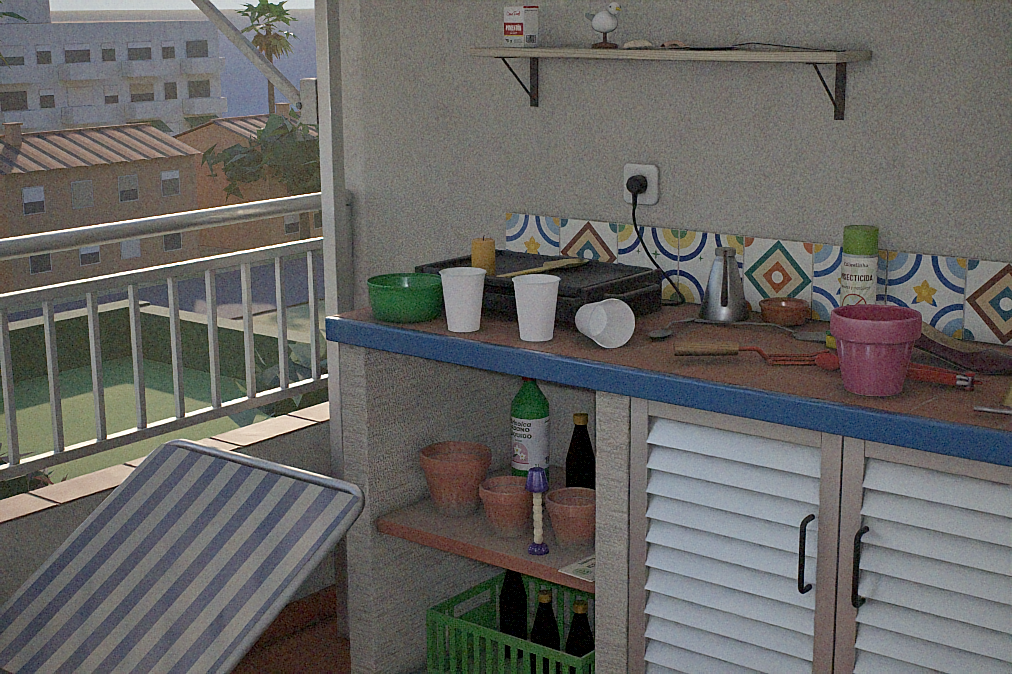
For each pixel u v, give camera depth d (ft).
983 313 8.676
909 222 8.888
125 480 9.531
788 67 9.202
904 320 7.404
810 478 7.730
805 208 9.303
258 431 11.370
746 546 8.046
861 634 7.685
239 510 8.928
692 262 9.866
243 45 11.103
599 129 10.173
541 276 9.010
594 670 9.433
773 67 9.266
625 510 8.465
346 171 11.767
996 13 8.342
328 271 10.926
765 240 9.493
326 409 11.970
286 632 11.586
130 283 10.171
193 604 8.398
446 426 10.340
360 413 9.690
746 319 9.424
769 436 7.791
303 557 8.375
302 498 8.800
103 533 9.182
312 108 10.702
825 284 9.283
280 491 8.924
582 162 10.312
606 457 8.482
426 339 9.084
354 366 9.646
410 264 11.511
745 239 9.583
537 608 10.731
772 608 8.003
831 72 9.029
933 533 7.347
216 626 8.176
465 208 11.057
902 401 7.463
